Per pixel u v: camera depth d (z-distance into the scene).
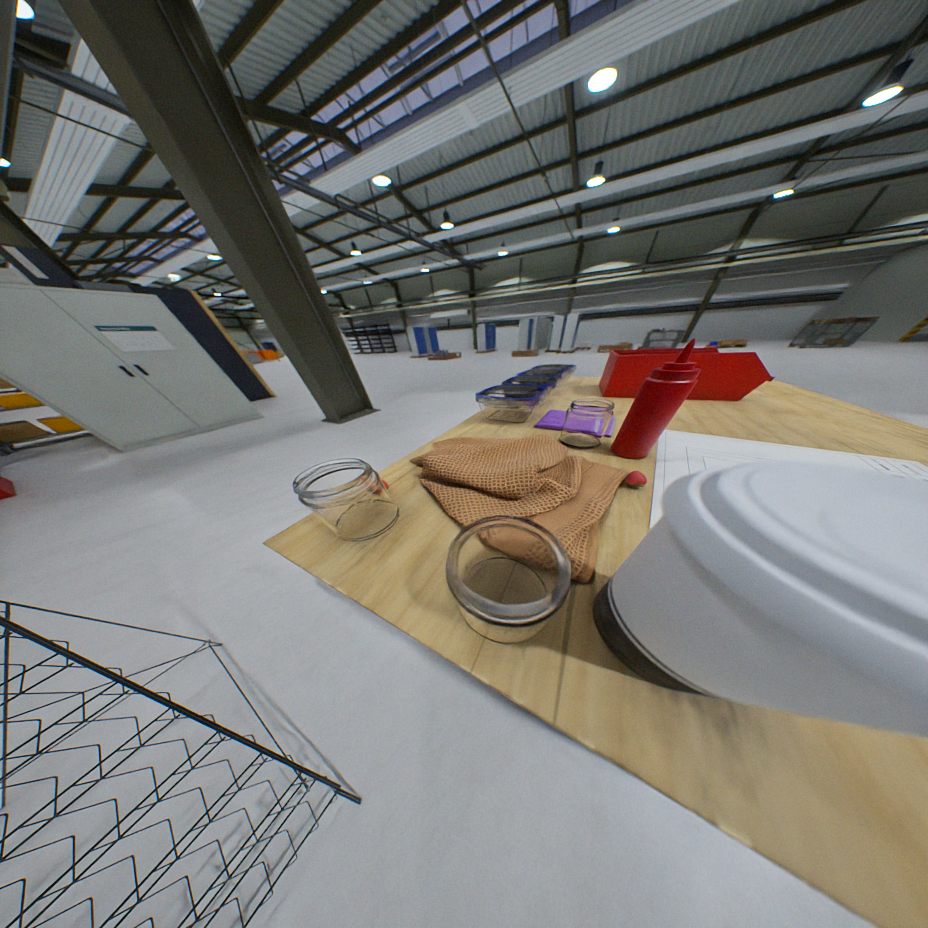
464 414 3.253
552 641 0.152
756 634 0.060
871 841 0.089
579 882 0.453
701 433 0.429
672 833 0.492
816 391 3.373
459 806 0.533
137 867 0.489
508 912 0.433
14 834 0.530
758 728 0.115
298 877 0.471
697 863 0.463
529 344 12.640
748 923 0.415
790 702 0.067
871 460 0.319
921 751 0.107
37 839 0.523
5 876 0.487
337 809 0.538
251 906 0.449
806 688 0.058
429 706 0.681
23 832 0.532
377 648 0.817
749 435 0.411
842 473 0.073
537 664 0.142
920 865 0.085
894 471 0.295
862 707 0.052
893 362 5.048
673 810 0.515
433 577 0.197
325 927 0.429
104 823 0.537
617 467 0.338
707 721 0.118
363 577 0.200
